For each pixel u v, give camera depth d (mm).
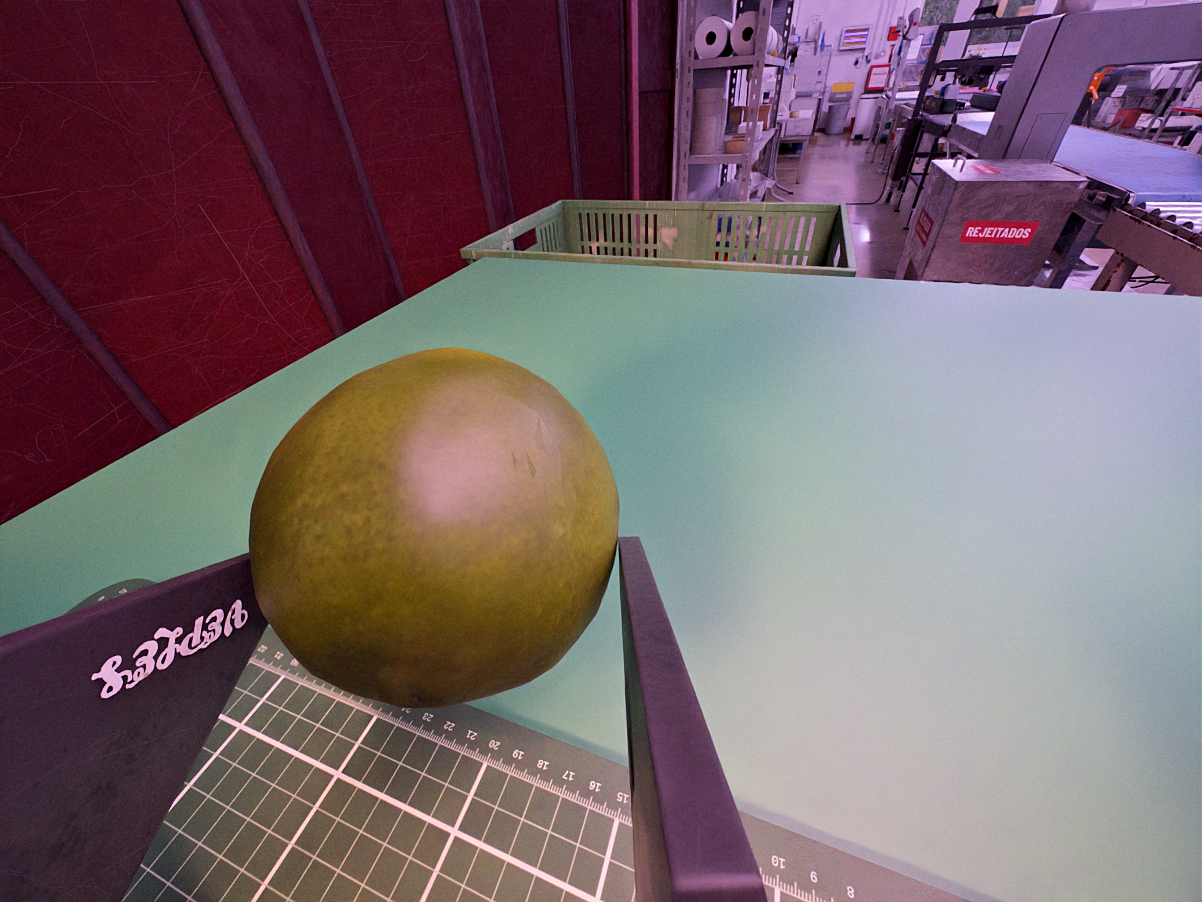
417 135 777
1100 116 7108
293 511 65
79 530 271
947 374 350
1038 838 140
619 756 163
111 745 61
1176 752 154
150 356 519
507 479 70
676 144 2017
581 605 79
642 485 273
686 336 429
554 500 73
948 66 3780
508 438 74
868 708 171
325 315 633
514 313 499
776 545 232
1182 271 1069
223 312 552
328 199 648
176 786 70
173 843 149
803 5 8979
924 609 200
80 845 57
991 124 1972
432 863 141
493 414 75
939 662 182
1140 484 250
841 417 315
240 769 164
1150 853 136
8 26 377
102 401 489
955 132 3094
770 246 927
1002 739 160
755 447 295
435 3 722
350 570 62
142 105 445
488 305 523
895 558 222
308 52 621
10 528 276
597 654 193
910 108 5014
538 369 395
